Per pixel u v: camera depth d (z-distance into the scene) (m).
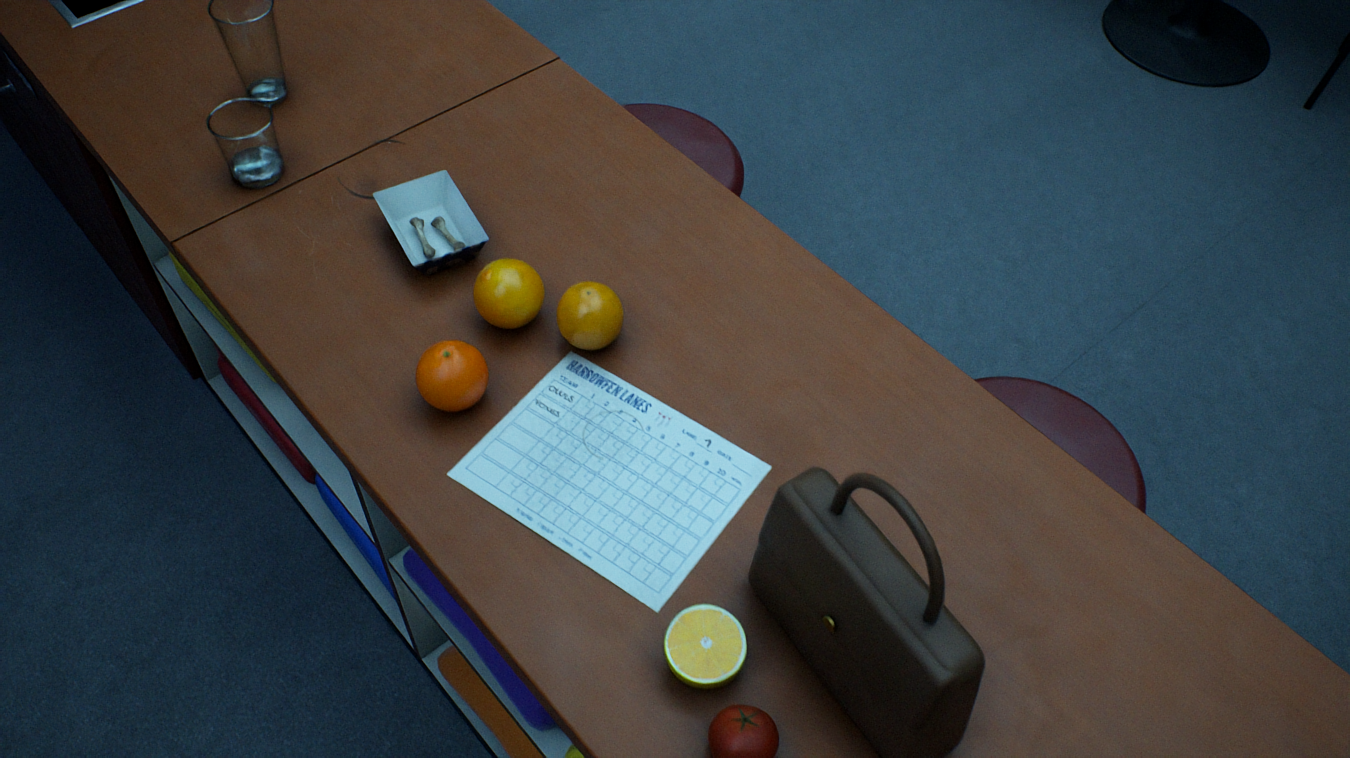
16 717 1.747
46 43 1.656
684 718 1.046
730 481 1.211
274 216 1.442
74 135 1.646
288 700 1.782
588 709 1.048
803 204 3.030
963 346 2.734
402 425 1.243
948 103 3.327
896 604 0.917
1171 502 2.470
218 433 2.099
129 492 2.012
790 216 2.999
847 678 1.001
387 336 1.323
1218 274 2.920
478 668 1.438
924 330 2.762
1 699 1.764
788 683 1.071
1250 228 3.035
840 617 0.963
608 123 1.580
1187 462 2.540
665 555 1.152
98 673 1.798
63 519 1.972
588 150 1.542
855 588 0.935
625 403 1.270
